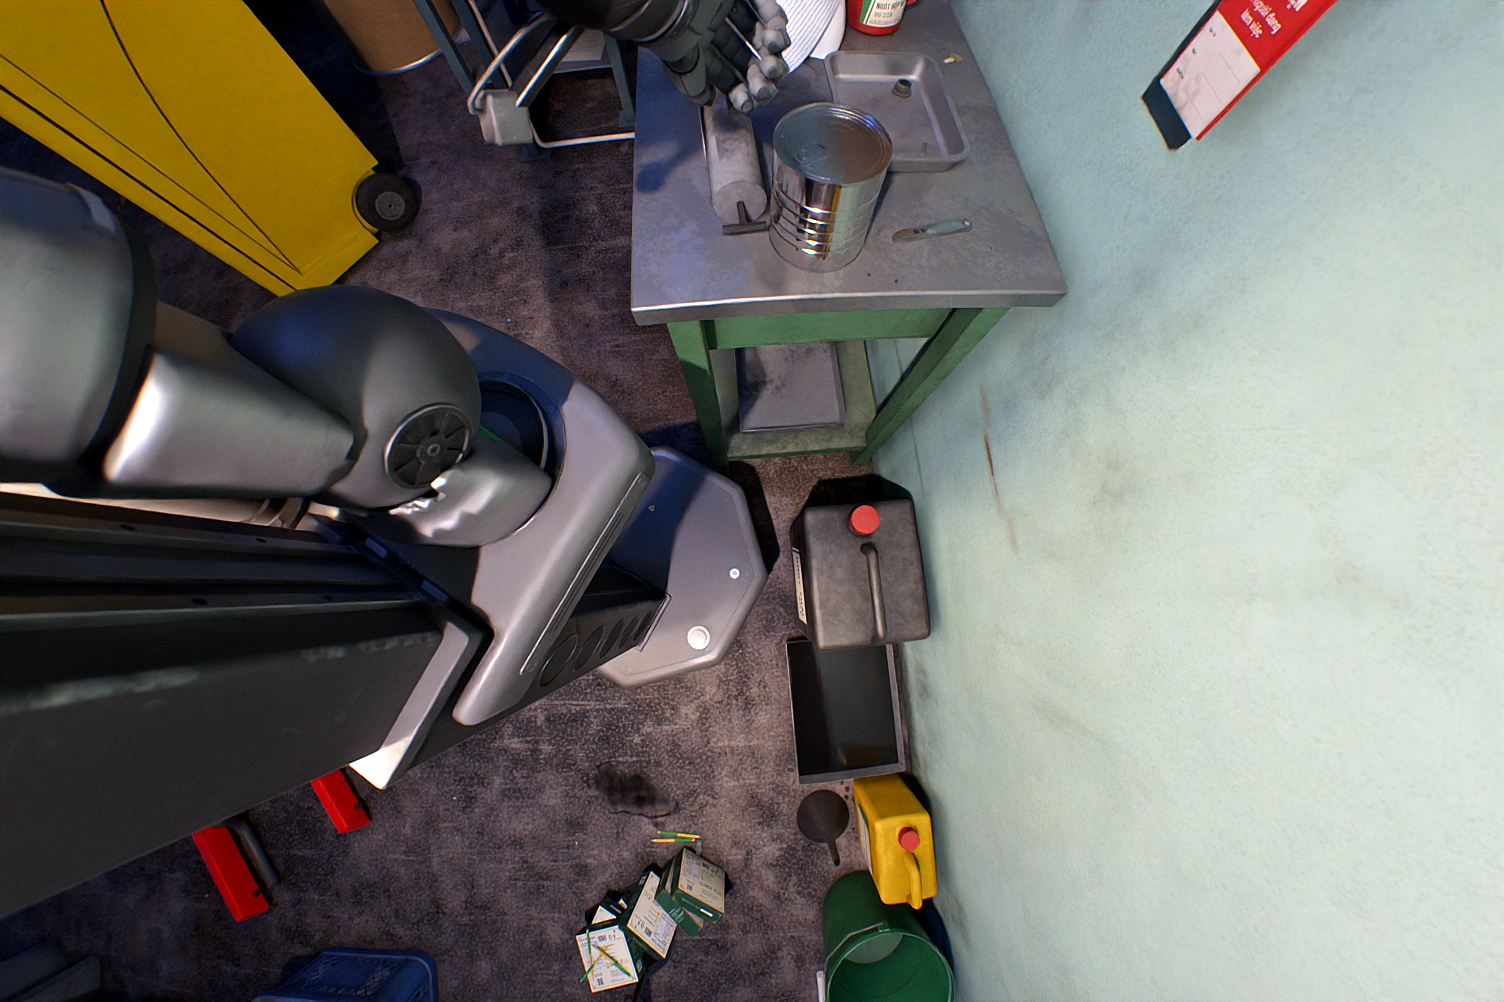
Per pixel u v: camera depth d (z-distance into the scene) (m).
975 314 0.514
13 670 0.082
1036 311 0.488
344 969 0.847
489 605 0.281
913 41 0.517
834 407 1.070
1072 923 0.458
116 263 0.085
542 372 0.319
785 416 1.063
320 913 0.934
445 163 1.473
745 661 1.114
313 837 0.977
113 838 0.109
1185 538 0.325
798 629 1.134
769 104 0.479
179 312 0.136
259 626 0.158
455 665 0.253
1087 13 0.335
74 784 0.095
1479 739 0.154
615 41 1.235
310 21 1.716
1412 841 0.176
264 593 0.178
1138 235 0.336
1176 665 0.336
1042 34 0.394
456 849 0.988
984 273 0.429
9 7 0.496
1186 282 0.300
